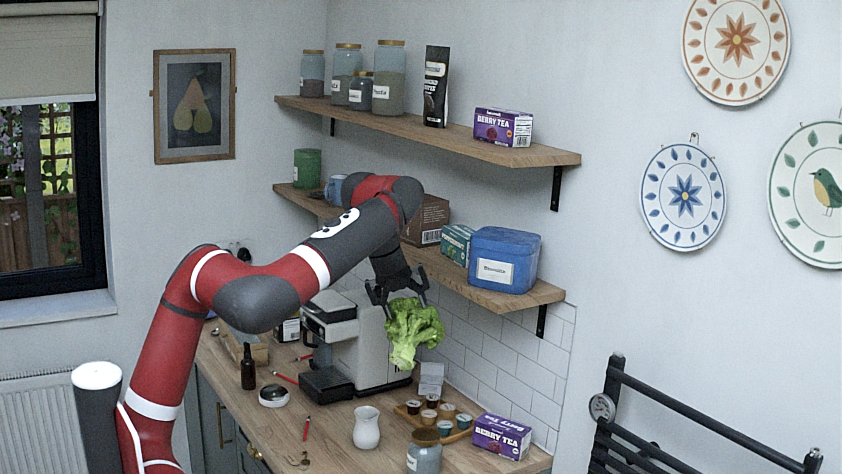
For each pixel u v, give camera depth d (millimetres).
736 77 1248
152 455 1177
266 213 2719
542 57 1701
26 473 2290
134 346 2544
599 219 1604
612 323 1598
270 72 2579
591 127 1594
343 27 2531
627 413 1578
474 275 1686
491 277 1667
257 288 1151
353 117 2063
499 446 1781
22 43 2121
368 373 2027
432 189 2157
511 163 1505
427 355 2258
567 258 1704
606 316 1613
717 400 1362
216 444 2372
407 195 1392
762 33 1186
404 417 1938
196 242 2588
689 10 1302
